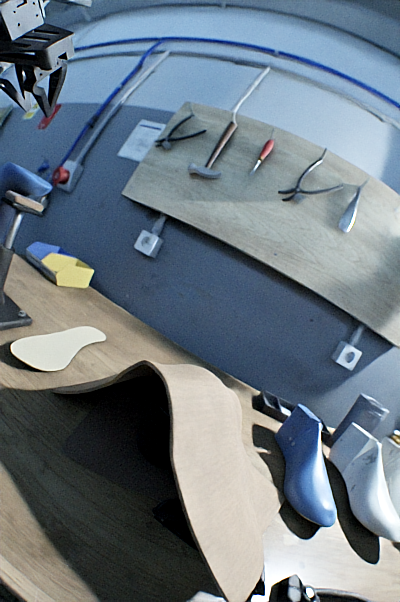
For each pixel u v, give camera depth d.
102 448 0.212
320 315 0.681
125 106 0.772
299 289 0.690
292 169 0.621
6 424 0.156
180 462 0.141
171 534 0.149
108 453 0.210
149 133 0.753
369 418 0.486
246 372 0.727
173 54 0.724
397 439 0.455
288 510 0.235
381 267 0.587
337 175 0.597
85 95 0.815
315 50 0.602
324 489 0.245
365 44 0.536
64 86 0.849
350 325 0.664
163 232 0.757
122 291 0.790
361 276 0.601
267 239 0.646
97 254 0.805
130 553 0.112
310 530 0.202
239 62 0.675
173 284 0.757
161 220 0.723
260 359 0.718
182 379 0.194
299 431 0.379
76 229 0.821
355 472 0.313
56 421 0.208
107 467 0.191
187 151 0.675
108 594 0.068
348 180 0.591
